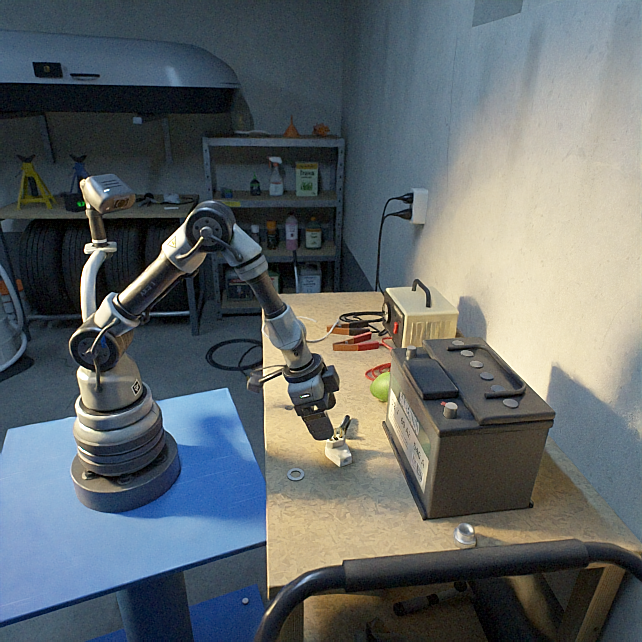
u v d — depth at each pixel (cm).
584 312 83.7
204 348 299.5
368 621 117.3
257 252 69.8
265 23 296.5
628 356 73.9
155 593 93.2
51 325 324.6
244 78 307.8
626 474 75.1
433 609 120.3
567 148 86.8
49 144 307.5
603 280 78.8
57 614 145.8
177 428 100.2
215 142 288.6
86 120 307.3
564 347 89.7
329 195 324.9
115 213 276.9
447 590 122.5
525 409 69.7
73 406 241.9
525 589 106.5
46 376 266.7
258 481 87.0
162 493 83.4
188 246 67.5
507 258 109.5
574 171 85.1
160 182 328.5
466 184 130.0
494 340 117.1
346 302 153.7
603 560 51.4
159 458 84.0
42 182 288.2
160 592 93.9
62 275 304.0
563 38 86.9
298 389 76.5
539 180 95.9
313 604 120.9
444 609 120.4
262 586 155.4
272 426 95.5
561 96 88.0
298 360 77.1
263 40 300.2
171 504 81.7
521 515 76.3
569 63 85.5
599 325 80.1
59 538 75.1
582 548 51.1
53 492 83.7
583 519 75.8
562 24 87.0
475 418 69.2
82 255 284.7
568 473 85.1
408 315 116.2
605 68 76.7
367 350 124.9
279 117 320.0
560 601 93.7
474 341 89.0
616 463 77.2
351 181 294.9
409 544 70.9
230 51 300.6
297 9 295.4
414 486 79.9
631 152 71.9
